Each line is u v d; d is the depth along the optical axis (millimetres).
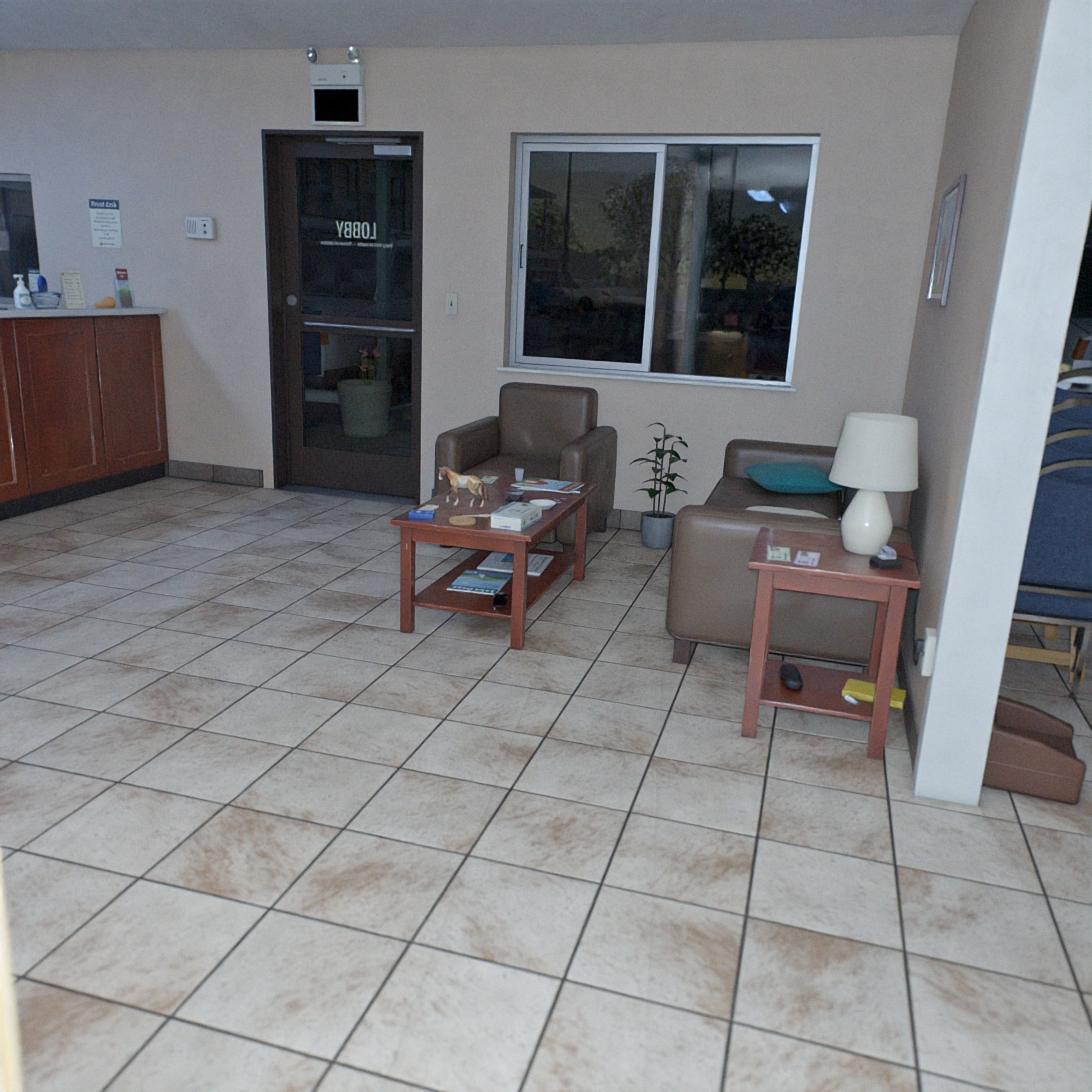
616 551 5052
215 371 6017
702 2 4132
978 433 2454
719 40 4747
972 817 2632
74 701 3064
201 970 1931
